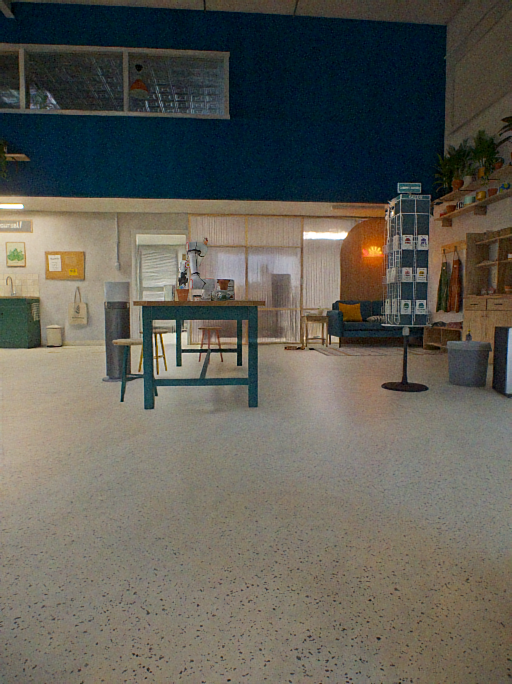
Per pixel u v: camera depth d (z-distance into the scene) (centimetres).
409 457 208.3
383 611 102.2
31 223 783.3
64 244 792.7
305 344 781.3
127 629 96.3
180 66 739.3
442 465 197.5
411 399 339.5
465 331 601.9
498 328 364.6
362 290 841.1
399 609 102.8
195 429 256.6
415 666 86.1
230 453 214.5
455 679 82.8
